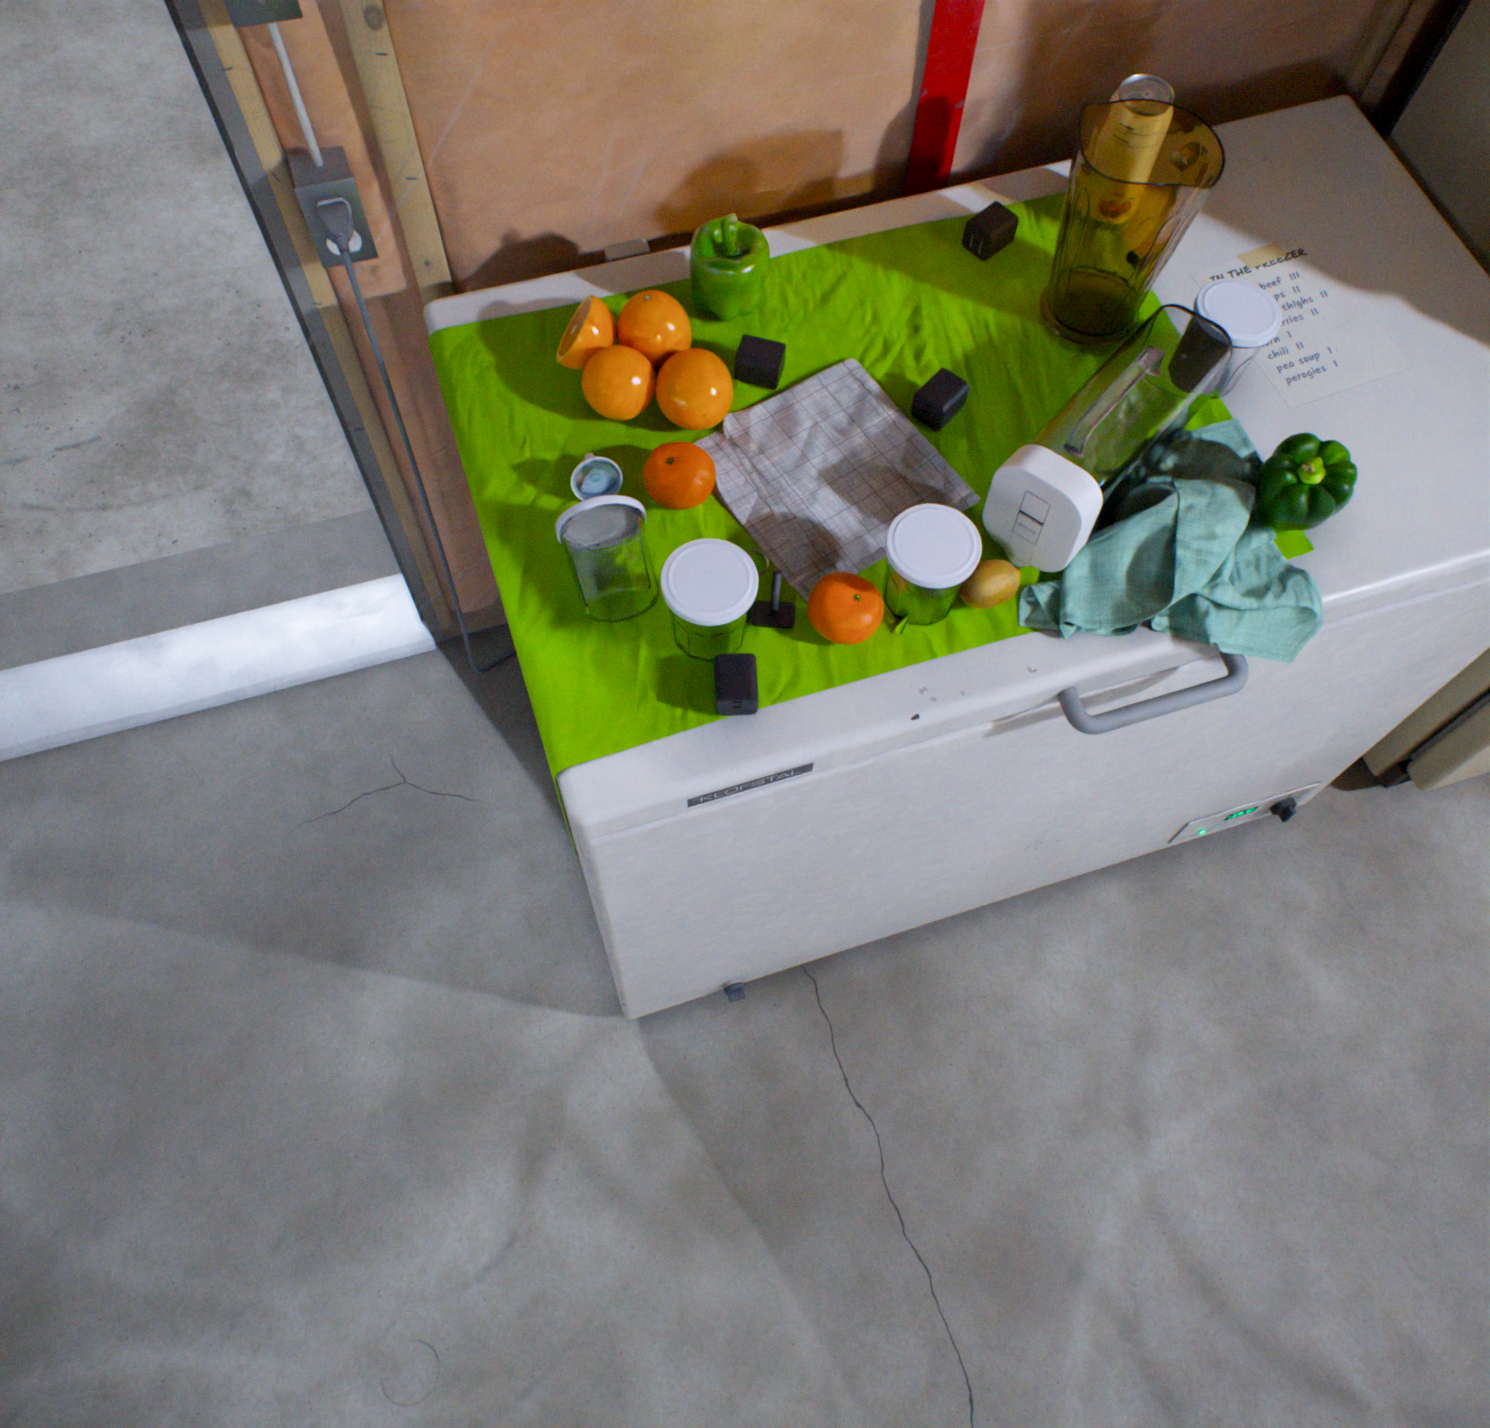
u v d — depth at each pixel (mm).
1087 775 1493
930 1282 1734
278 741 2058
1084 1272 1746
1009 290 1387
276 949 1907
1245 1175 1810
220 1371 1664
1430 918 1989
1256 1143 1829
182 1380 1659
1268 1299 1741
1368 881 2012
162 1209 1746
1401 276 1417
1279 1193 1801
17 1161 1769
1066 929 1960
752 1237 1751
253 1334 1683
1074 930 1960
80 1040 1841
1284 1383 1697
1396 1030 1909
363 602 2173
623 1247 1740
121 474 2279
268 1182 1764
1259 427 1318
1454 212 1608
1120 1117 1838
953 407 1282
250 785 2023
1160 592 1193
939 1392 1677
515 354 1329
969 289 1388
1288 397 1336
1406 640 1426
